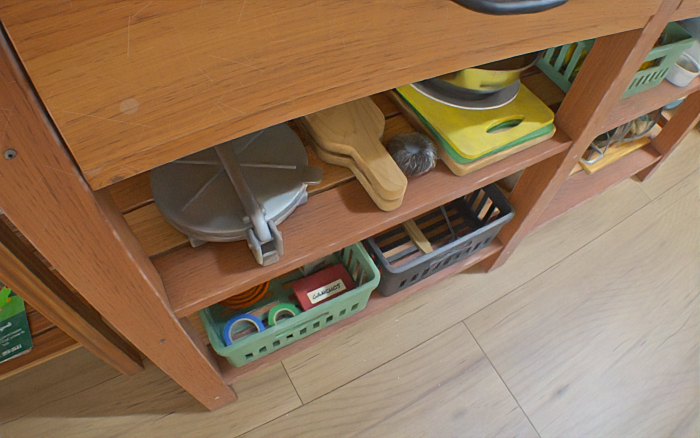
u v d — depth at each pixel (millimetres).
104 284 359
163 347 510
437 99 613
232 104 283
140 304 413
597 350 985
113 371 858
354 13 273
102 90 223
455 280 1059
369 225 559
